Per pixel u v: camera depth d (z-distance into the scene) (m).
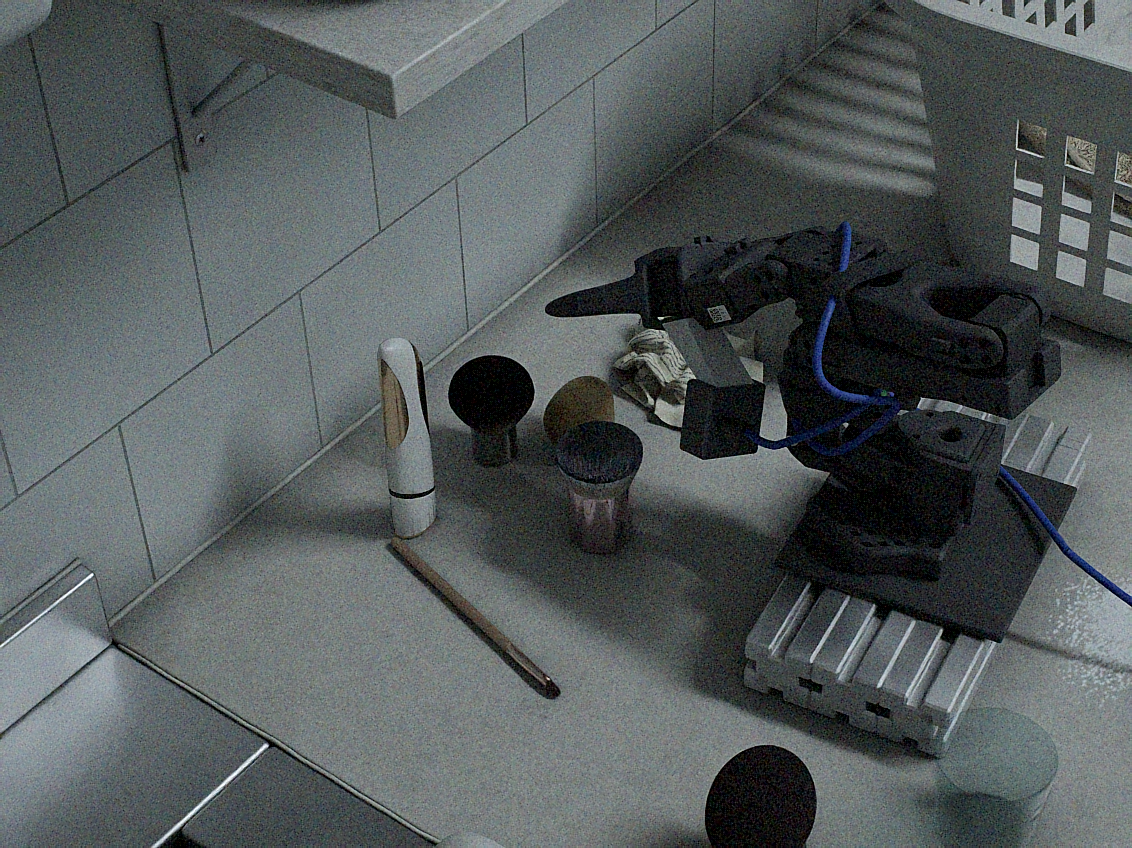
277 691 1.178
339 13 0.884
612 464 1.224
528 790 1.118
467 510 1.287
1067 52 1.222
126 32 1.048
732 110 1.608
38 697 1.173
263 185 1.183
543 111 1.390
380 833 1.100
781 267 1.127
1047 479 1.224
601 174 1.484
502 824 1.101
